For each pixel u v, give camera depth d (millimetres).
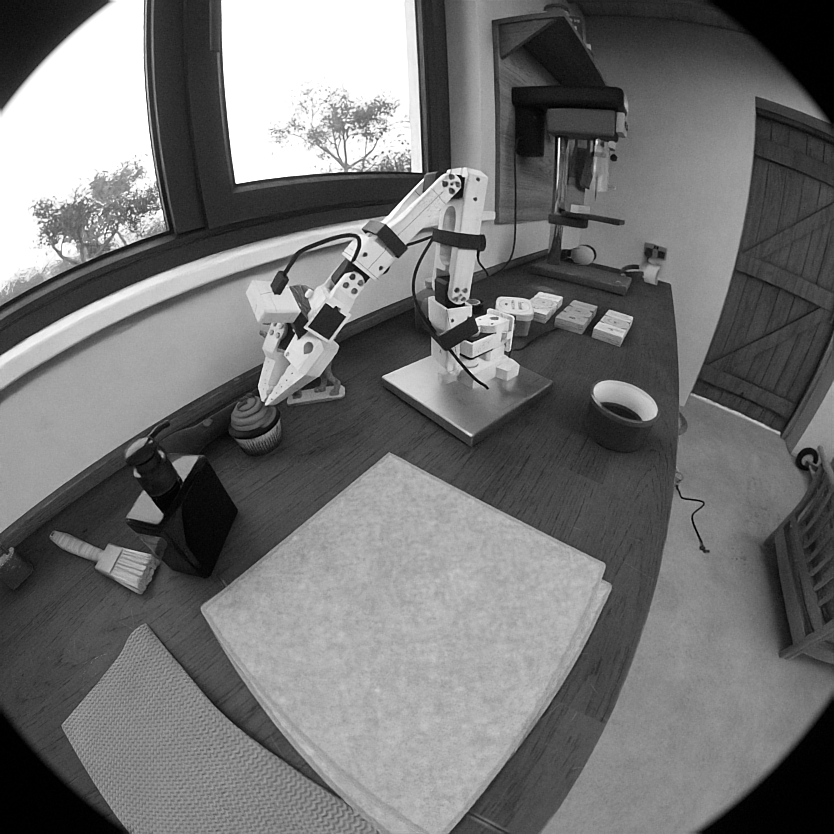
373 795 109
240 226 468
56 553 221
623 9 685
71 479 287
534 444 355
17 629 136
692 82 796
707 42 571
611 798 412
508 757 125
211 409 432
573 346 551
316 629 201
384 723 148
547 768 117
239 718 144
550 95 635
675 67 798
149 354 353
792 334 1202
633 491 288
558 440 358
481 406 387
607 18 811
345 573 239
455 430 365
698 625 779
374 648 191
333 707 156
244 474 333
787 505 1059
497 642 189
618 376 466
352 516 284
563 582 220
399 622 206
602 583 216
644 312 722
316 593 224
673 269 1495
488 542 257
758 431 1555
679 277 1492
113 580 214
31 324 253
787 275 1085
